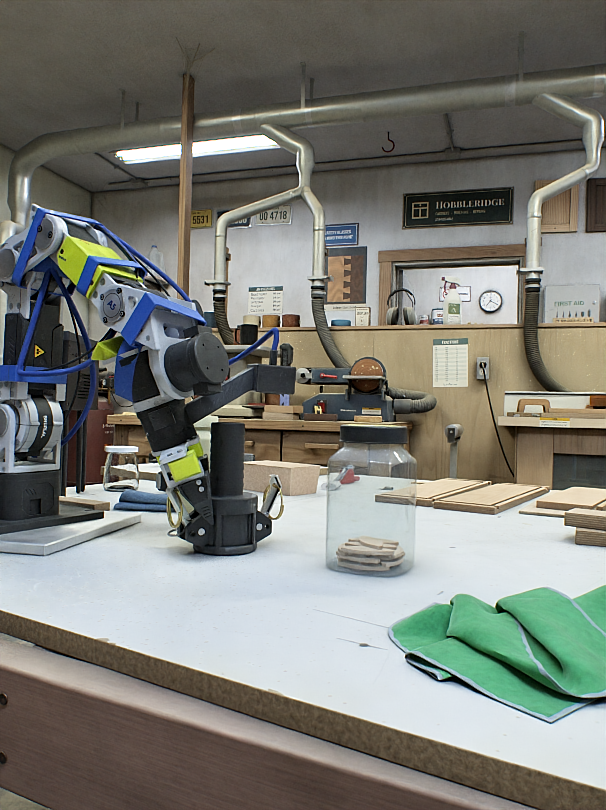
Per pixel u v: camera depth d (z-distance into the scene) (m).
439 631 0.480
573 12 3.043
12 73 3.738
